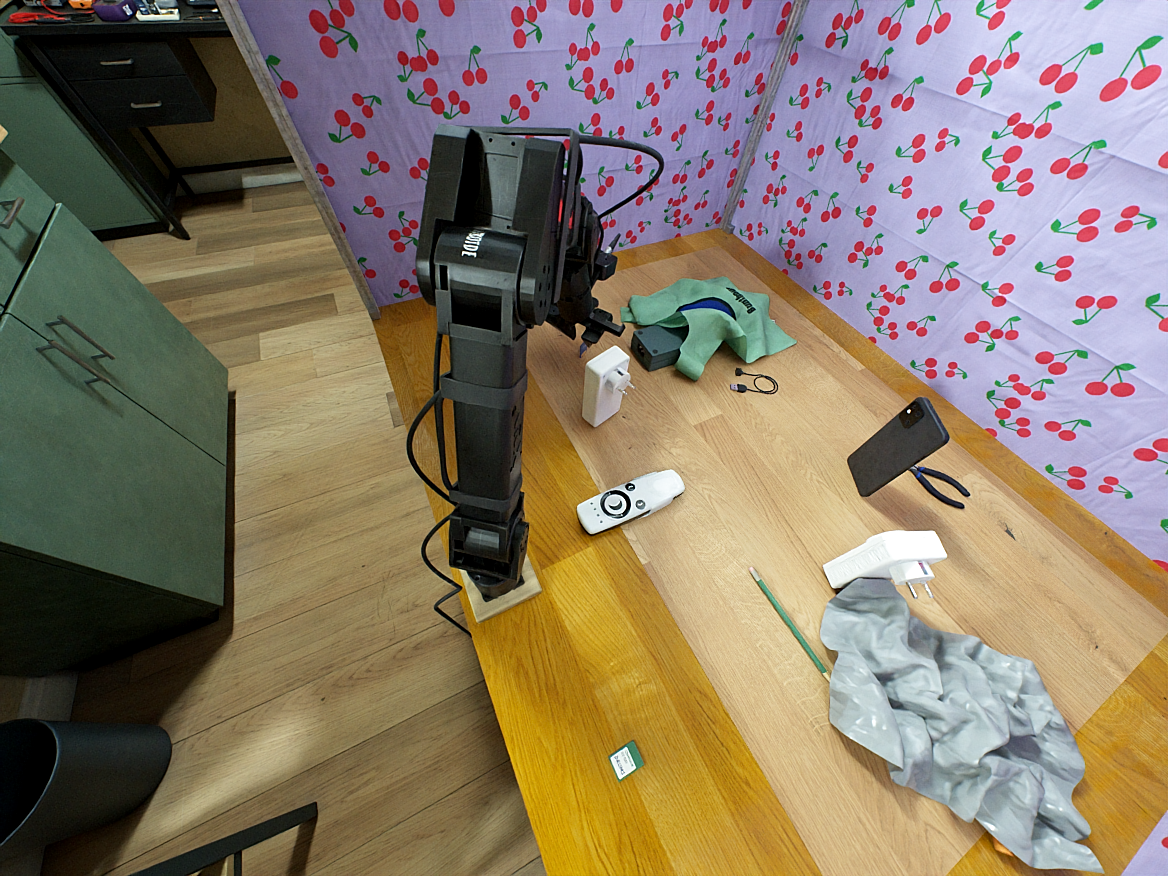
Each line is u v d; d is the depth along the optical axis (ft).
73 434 2.622
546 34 1.980
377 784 3.023
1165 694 1.589
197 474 3.649
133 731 2.864
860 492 2.018
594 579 1.717
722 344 2.629
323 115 1.838
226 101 7.027
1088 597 1.794
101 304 3.257
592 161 2.565
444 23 1.790
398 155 2.079
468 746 3.183
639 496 1.849
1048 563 1.876
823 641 1.597
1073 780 1.378
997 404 2.242
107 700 3.217
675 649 1.580
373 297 2.571
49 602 2.492
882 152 2.307
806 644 1.593
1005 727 1.336
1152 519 1.872
